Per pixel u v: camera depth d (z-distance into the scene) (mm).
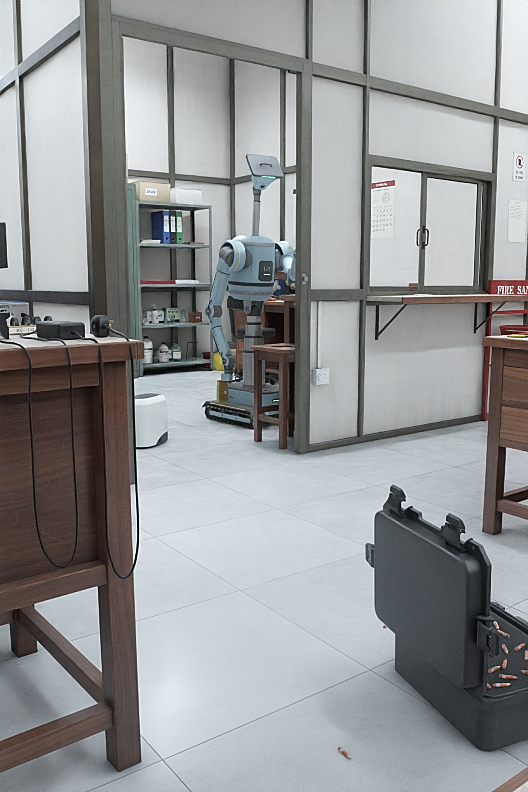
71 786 1384
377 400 4459
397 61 4188
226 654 1895
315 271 4028
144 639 1973
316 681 1764
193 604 2194
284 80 7247
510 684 1521
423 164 4393
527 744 1510
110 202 3232
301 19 3745
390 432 4531
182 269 8012
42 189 3736
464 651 1422
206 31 3427
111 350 1271
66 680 1764
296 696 1699
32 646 1887
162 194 7339
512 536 2769
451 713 1578
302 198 3874
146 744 1517
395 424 4586
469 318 4888
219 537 2770
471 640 1417
